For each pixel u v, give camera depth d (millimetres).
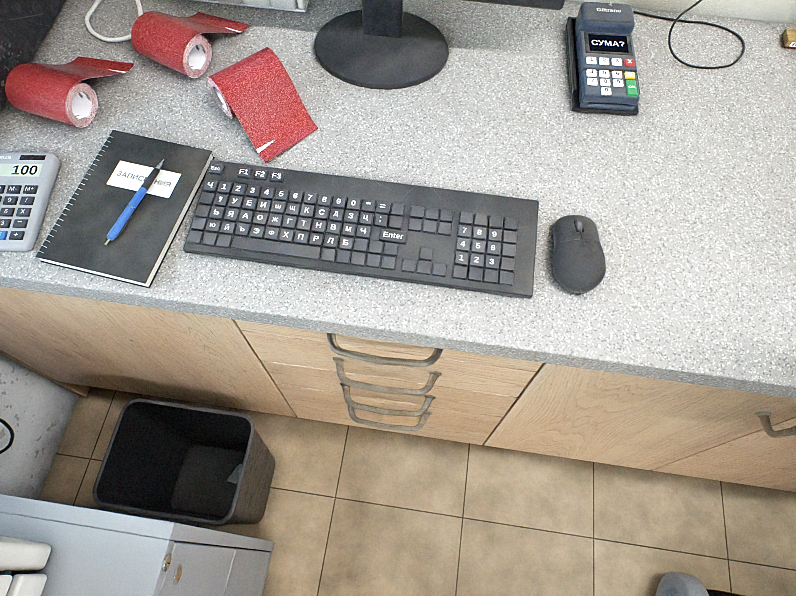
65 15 904
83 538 757
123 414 1183
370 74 838
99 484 1126
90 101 795
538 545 1407
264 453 1320
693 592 1205
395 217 716
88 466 1483
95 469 1480
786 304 690
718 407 868
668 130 808
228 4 917
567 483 1471
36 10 844
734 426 941
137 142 776
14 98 771
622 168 778
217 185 737
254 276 703
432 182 766
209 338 931
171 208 730
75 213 726
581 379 845
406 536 1414
